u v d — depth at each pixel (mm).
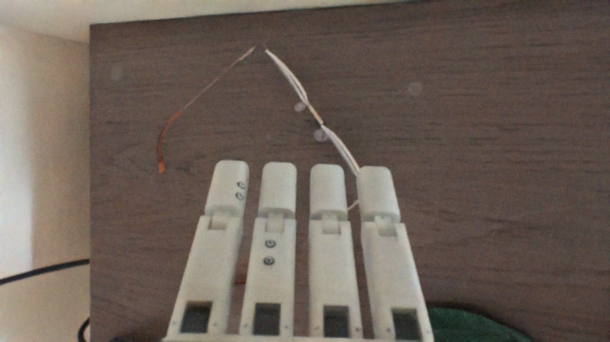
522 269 278
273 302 135
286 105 336
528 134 272
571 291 268
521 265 278
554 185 268
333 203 174
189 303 136
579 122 261
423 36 293
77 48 517
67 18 398
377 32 305
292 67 332
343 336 128
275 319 132
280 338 117
